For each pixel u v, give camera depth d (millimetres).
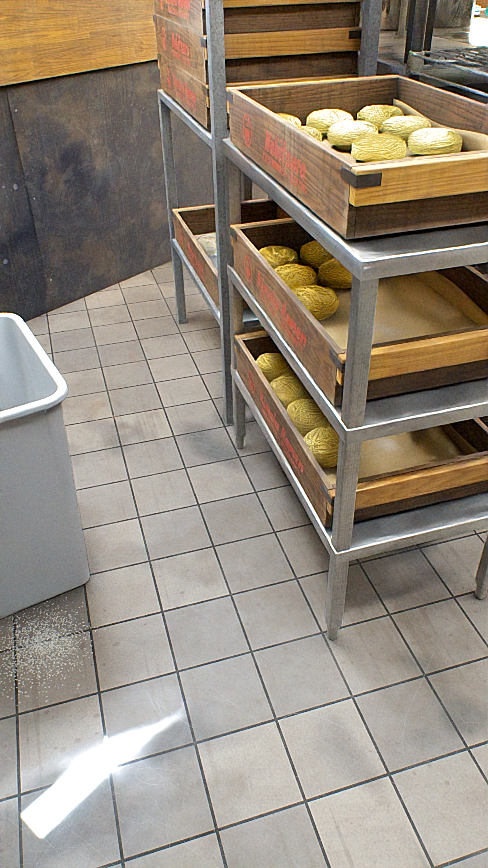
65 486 1295
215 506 1669
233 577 1483
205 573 1494
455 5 1998
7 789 1122
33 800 1107
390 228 910
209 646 1340
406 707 1226
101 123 2414
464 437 1370
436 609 1402
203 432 1918
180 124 2686
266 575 1486
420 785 1114
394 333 1225
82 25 2187
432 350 1030
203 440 1888
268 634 1360
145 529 1609
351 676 1280
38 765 1154
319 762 1148
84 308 2578
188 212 2192
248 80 1519
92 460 1825
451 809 1082
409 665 1296
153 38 2406
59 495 1299
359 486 1172
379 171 838
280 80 1524
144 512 1656
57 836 1061
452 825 1063
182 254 2153
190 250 2026
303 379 1173
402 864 1020
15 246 2344
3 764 1156
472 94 1534
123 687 1271
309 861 1026
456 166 865
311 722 1207
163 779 1130
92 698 1253
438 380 1095
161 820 1078
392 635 1353
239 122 1260
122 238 2687
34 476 1244
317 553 1535
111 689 1268
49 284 2509
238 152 1301
